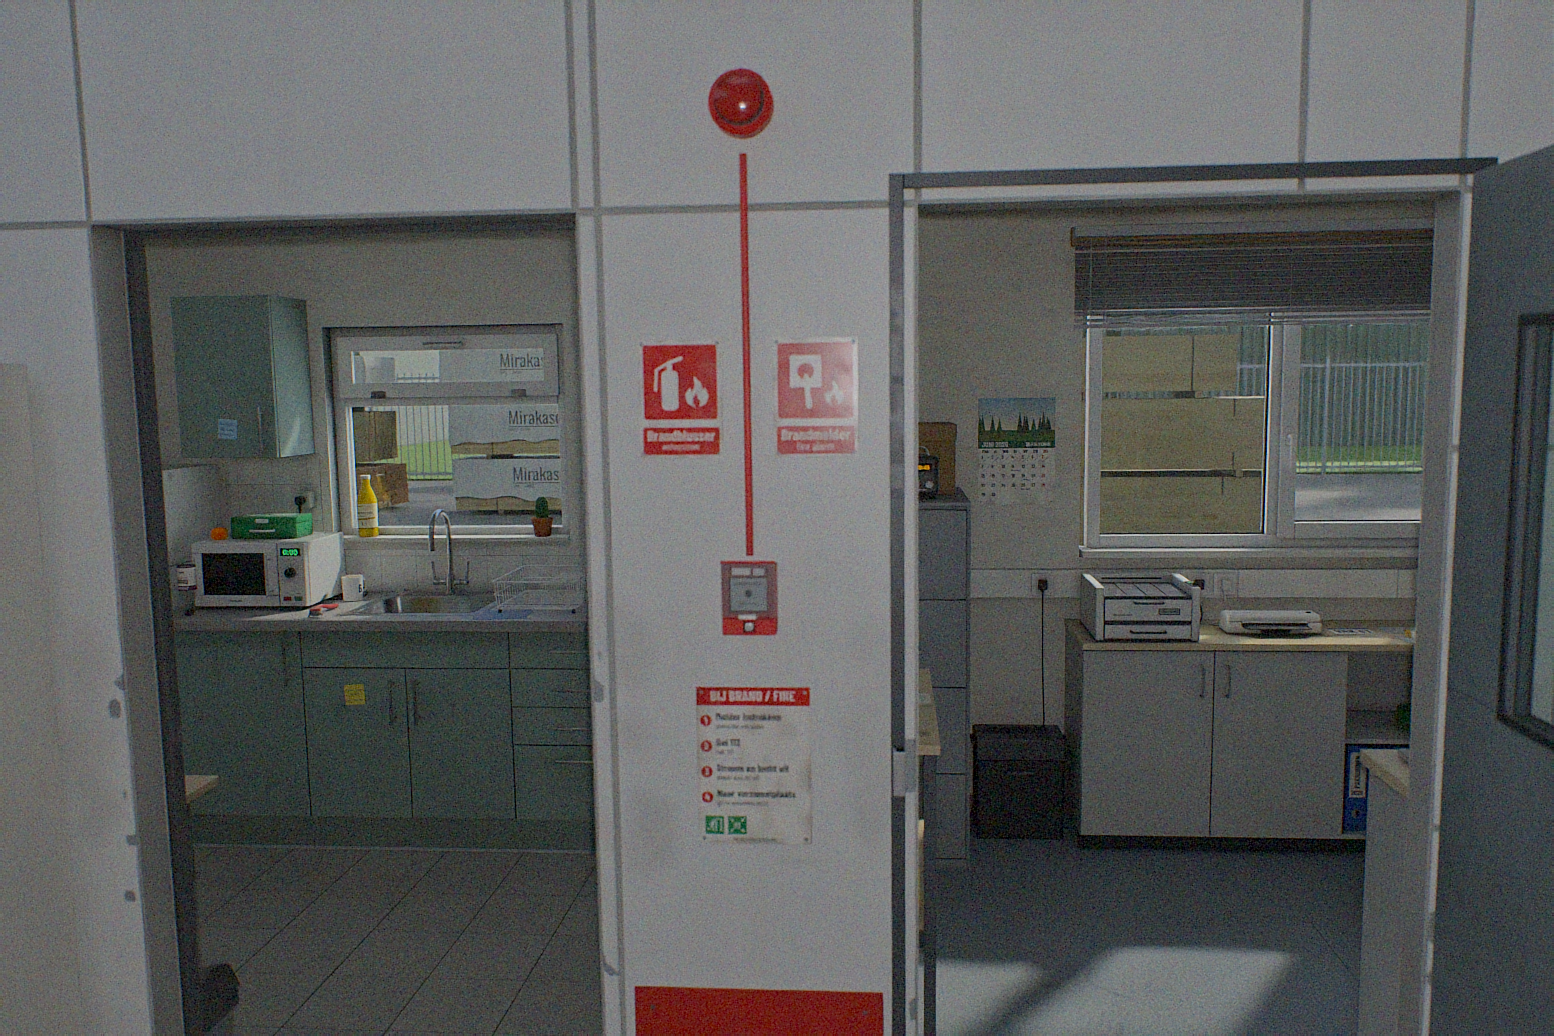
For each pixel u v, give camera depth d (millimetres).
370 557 5056
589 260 2154
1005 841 4657
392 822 4644
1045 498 4812
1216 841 4540
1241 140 2044
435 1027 3356
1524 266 1818
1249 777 4434
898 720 2197
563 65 2117
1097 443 4799
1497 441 1901
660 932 2294
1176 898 4125
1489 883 1932
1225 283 4583
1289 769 4419
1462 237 2039
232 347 4675
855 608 2191
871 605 2188
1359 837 4446
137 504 2359
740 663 2219
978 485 4826
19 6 2180
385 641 4491
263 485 5055
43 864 2267
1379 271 4533
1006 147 2075
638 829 2273
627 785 2264
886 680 2202
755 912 2274
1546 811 1763
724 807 2250
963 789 4327
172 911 2469
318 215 2188
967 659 4290
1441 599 2113
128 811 2350
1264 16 2018
